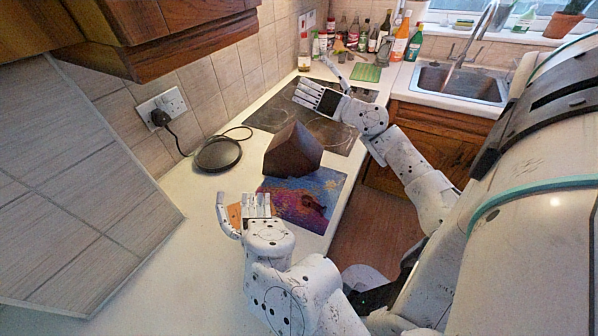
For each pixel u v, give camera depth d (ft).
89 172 1.207
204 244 1.837
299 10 3.868
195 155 2.546
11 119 0.897
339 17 5.017
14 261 1.046
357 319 0.884
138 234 1.618
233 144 2.700
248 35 1.537
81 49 1.062
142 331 1.422
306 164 2.060
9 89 0.867
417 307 0.975
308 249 1.786
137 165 1.441
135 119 1.948
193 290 1.588
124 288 1.608
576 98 0.392
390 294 1.491
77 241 1.264
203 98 2.562
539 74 0.675
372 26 4.833
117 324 1.452
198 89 2.458
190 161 2.572
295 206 2.085
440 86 4.542
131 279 1.651
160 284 1.622
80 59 1.140
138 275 1.671
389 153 1.738
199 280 1.636
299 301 0.780
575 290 0.211
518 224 0.274
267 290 0.879
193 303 1.529
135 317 1.478
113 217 1.410
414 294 0.985
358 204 5.549
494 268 0.275
